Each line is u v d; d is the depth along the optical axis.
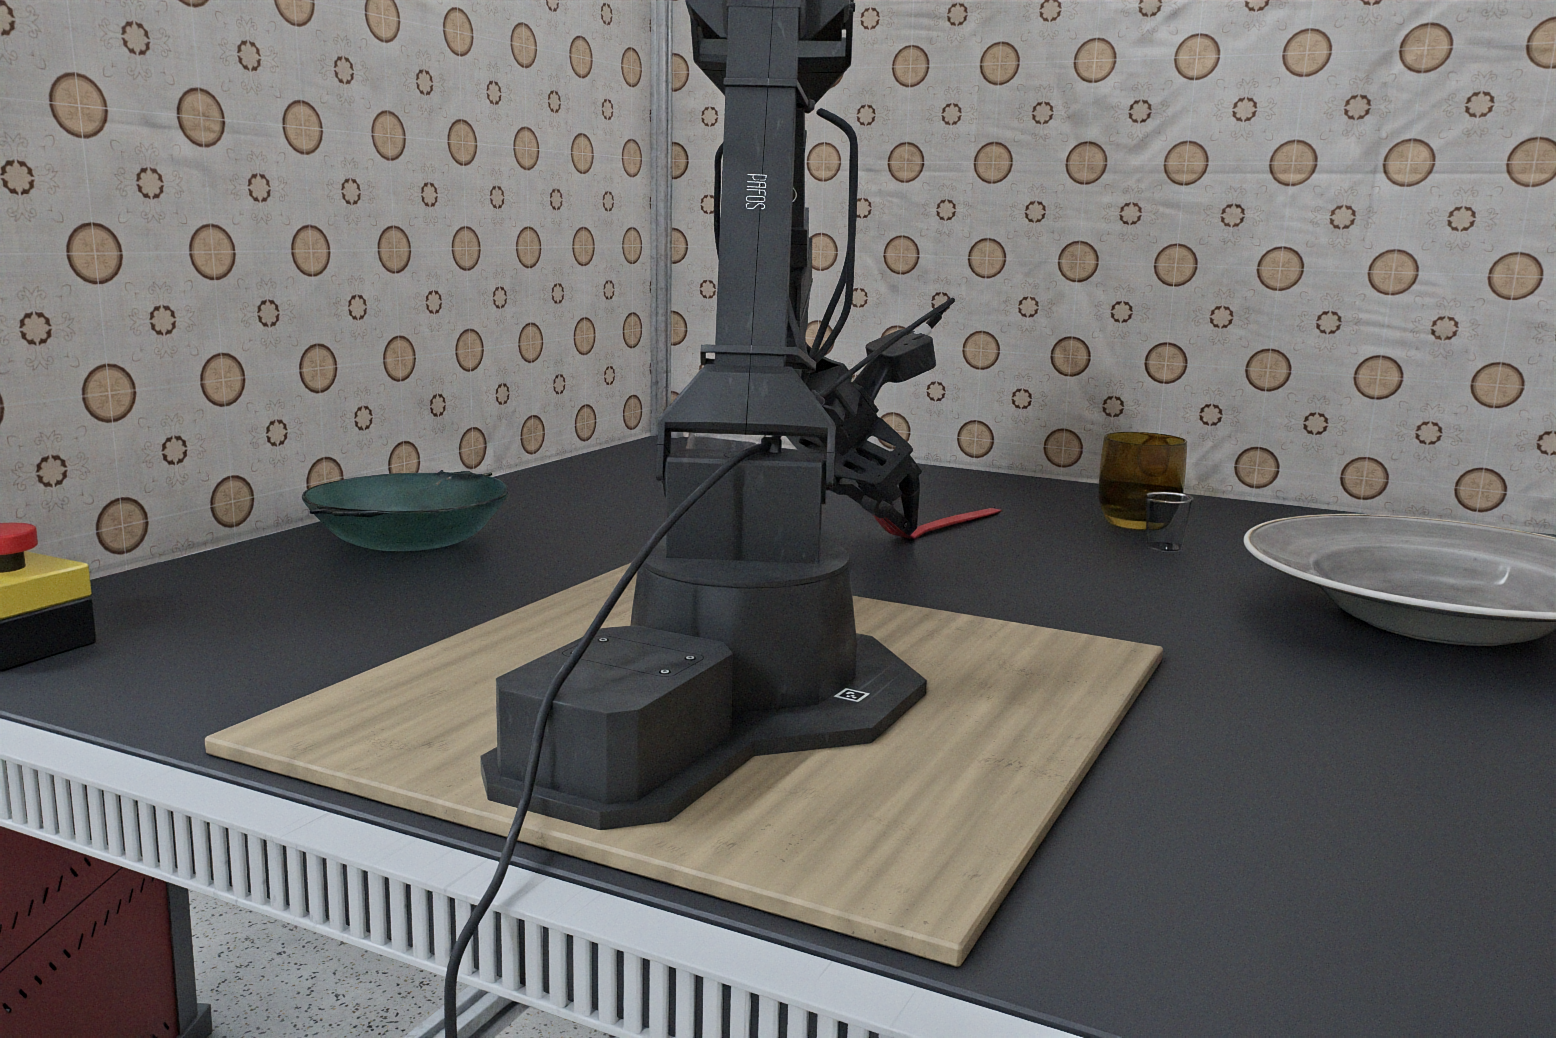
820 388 1.052
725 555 0.746
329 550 1.097
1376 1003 0.499
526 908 0.553
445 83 1.272
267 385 1.124
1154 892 0.575
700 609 0.709
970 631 0.893
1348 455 1.339
